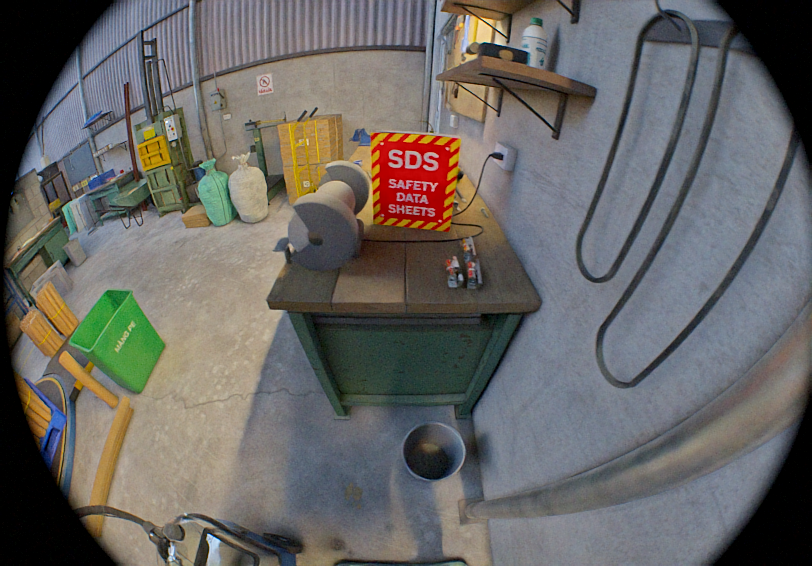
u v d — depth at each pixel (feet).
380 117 10.188
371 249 2.495
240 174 7.309
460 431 3.717
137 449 2.403
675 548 0.355
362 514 2.656
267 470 2.930
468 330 2.629
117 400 2.894
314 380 4.261
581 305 1.532
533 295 2.103
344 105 9.687
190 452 2.779
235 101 8.707
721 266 0.553
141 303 5.075
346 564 1.979
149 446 2.554
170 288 5.663
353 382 3.292
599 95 1.112
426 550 2.294
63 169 6.967
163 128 6.827
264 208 8.574
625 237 1.123
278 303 1.931
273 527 2.276
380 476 3.120
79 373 2.033
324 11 6.684
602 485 0.753
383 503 2.809
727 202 0.494
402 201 2.657
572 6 0.983
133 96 6.627
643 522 0.615
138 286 5.575
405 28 7.601
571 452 1.401
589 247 1.448
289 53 7.756
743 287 0.449
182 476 2.418
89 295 4.897
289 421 3.618
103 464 1.693
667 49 0.521
